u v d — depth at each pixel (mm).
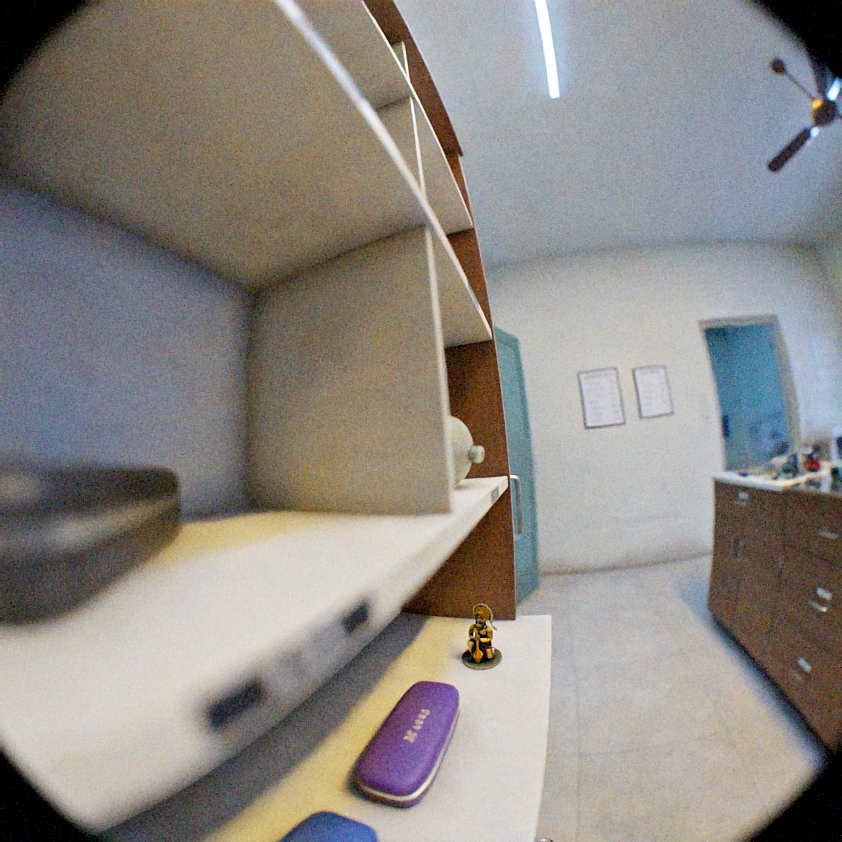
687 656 929
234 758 163
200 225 196
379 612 99
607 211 2025
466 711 266
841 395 1365
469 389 554
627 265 2455
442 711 234
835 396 1410
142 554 87
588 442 2497
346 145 155
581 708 871
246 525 193
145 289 195
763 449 2952
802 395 1630
